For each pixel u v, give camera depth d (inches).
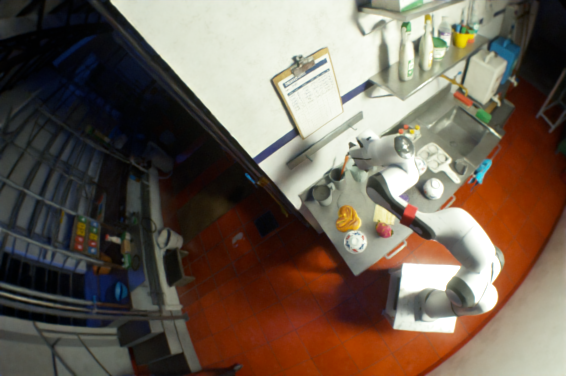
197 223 106.58
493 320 34.81
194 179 123.64
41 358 35.26
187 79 17.91
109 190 116.87
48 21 27.68
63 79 136.45
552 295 17.90
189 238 104.62
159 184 140.91
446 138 45.77
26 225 63.95
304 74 23.13
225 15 14.49
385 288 60.03
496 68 27.86
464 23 24.65
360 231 40.30
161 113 155.62
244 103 23.50
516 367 14.25
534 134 47.73
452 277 16.13
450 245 15.41
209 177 117.92
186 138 151.35
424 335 47.43
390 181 19.97
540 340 13.29
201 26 14.38
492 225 49.82
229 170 113.13
